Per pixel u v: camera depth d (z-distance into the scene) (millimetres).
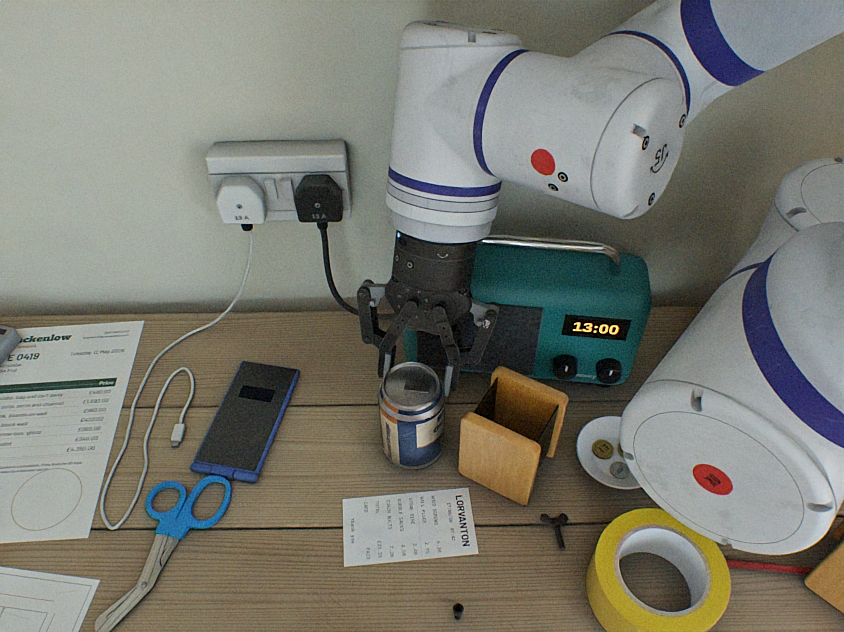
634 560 659
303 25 653
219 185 742
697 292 921
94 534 683
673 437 497
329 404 792
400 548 670
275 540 678
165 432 766
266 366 817
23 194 790
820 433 415
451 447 749
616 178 457
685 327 865
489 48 517
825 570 605
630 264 718
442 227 582
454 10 644
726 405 448
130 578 652
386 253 864
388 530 683
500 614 626
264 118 724
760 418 438
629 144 445
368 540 676
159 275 887
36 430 768
